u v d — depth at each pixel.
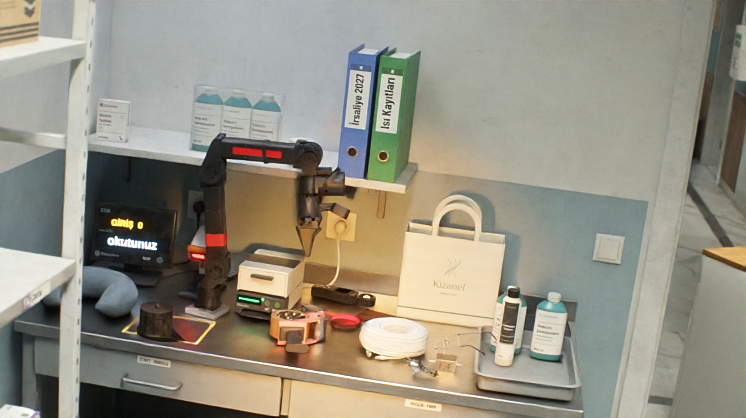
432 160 3.104
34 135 1.854
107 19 3.103
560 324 2.759
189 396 2.645
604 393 3.185
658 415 4.759
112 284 2.778
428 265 2.960
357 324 2.878
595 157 3.037
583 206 3.072
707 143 11.310
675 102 2.959
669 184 3.011
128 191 3.252
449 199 3.021
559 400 2.548
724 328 4.418
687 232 8.260
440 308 2.984
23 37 1.680
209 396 2.637
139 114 3.195
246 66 3.118
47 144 1.854
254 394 2.619
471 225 3.129
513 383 2.541
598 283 3.115
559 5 2.959
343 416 2.599
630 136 3.011
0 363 2.683
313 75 3.097
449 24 3.012
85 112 1.835
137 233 3.034
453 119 3.070
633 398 3.163
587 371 3.178
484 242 3.038
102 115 2.936
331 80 3.093
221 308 2.870
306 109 3.122
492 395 2.538
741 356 4.336
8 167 2.594
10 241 2.659
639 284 3.100
